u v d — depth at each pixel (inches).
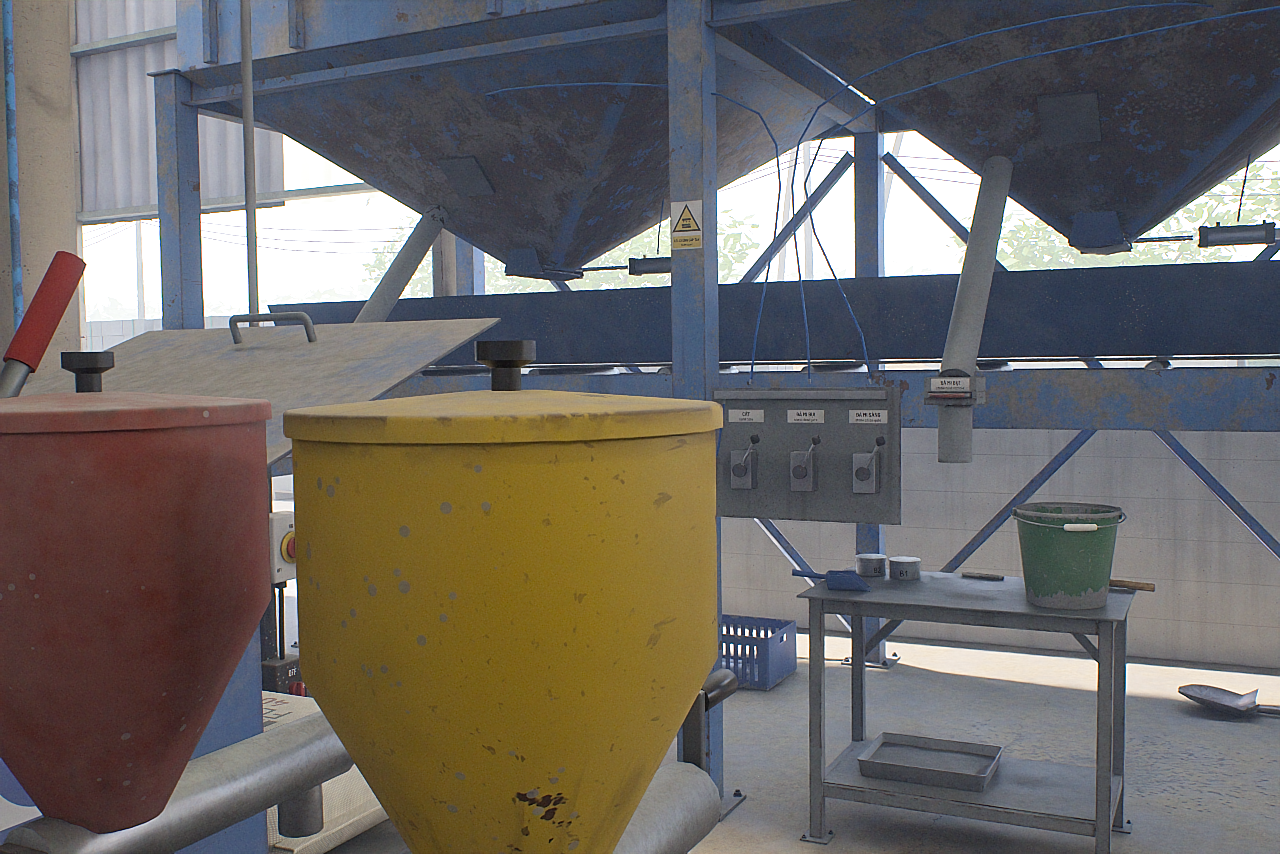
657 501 21.81
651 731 22.69
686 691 23.01
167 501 27.44
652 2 155.27
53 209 116.25
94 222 352.05
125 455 26.84
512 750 21.27
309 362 70.45
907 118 159.23
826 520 146.83
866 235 227.54
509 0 163.44
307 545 22.47
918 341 170.59
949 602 139.62
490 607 20.67
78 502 26.43
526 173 188.47
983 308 143.18
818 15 149.95
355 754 23.05
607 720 21.59
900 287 167.43
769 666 214.14
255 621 30.74
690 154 152.36
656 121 182.73
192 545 28.00
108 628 26.76
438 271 290.50
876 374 168.62
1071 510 143.07
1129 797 159.57
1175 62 141.43
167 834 31.33
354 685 21.53
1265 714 195.20
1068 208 164.11
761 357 182.30
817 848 144.74
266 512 31.02
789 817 154.79
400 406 22.04
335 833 64.48
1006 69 148.77
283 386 66.65
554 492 20.75
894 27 148.31
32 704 27.27
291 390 65.65
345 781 65.21
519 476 20.55
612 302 187.90
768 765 174.95
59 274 43.66
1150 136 150.88
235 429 29.19
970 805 138.95
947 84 153.04
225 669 30.13
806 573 149.94
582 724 21.36
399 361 67.42
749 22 166.66
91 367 29.72
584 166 183.62
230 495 29.01
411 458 20.69
